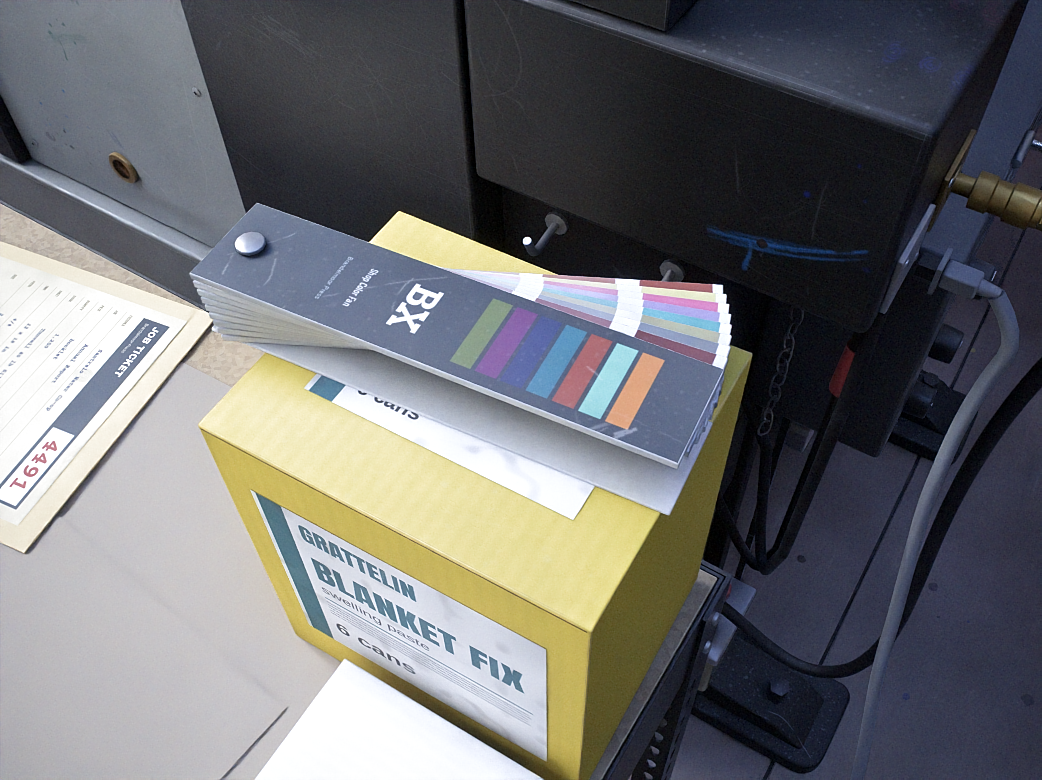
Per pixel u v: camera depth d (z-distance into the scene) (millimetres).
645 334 437
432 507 429
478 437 448
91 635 636
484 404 458
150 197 993
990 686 1423
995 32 526
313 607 568
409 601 476
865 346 682
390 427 454
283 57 705
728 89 522
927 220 579
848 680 1435
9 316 800
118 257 1108
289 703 610
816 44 519
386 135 703
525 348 428
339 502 433
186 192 945
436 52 619
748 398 924
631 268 706
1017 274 1903
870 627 1482
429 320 439
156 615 644
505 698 506
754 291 798
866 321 581
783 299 604
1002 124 806
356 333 435
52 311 803
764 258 590
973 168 770
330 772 535
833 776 1354
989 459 1654
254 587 657
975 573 1530
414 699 598
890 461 1656
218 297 463
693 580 639
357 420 457
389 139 704
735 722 1372
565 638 411
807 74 503
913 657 1453
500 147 648
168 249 1024
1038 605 1496
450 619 465
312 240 470
